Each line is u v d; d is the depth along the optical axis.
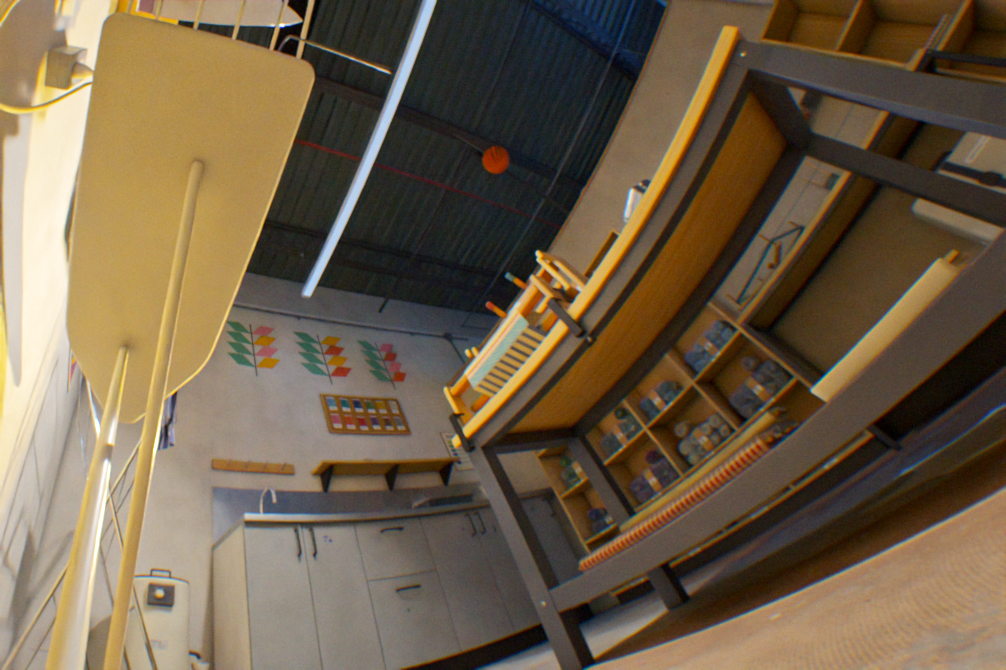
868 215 0.619
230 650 1.218
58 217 1.117
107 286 0.869
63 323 1.538
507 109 3.739
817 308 0.786
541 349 0.863
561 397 0.966
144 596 1.302
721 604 0.302
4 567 0.953
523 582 1.343
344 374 3.424
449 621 1.194
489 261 4.685
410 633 1.154
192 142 0.714
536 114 3.748
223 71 0.654
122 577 0.407
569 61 3.425
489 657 1.057
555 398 0.964
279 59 0.644
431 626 1.178
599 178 2.345
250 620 1.188
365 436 2.830
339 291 4.806
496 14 3.233
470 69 3.555
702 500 0.395
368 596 1.318
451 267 4.655
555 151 3.956
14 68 0.570
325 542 1.556
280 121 0.696
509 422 0.913
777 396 0.787
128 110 0.685
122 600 0.390
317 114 3.794
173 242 0.814
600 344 0.849
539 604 0.561
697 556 0.856
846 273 0.685
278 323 3.870
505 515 0.785
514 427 1.025
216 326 0.926
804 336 0.819
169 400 1.662
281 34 2.723
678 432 1.233
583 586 0.492
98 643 1.291
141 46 0.633
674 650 0.248
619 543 0.514
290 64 0.648
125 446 2.357
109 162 0.731
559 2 2.690
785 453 0.257
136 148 0.719
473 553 1.520
